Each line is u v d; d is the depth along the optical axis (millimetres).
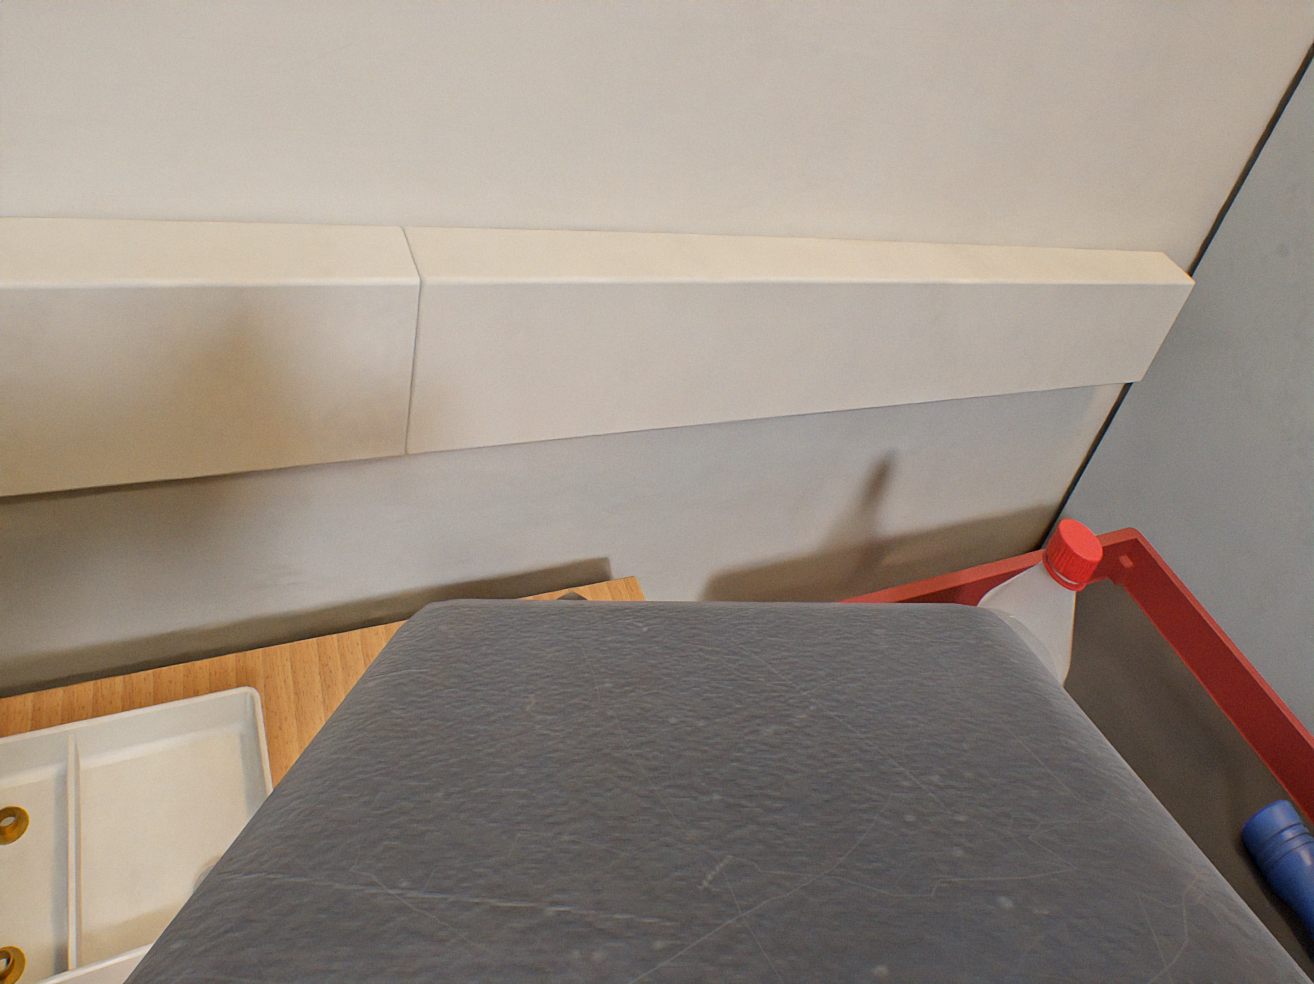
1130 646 848
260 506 575
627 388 603
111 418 446
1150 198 863
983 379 803
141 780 466
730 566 862
